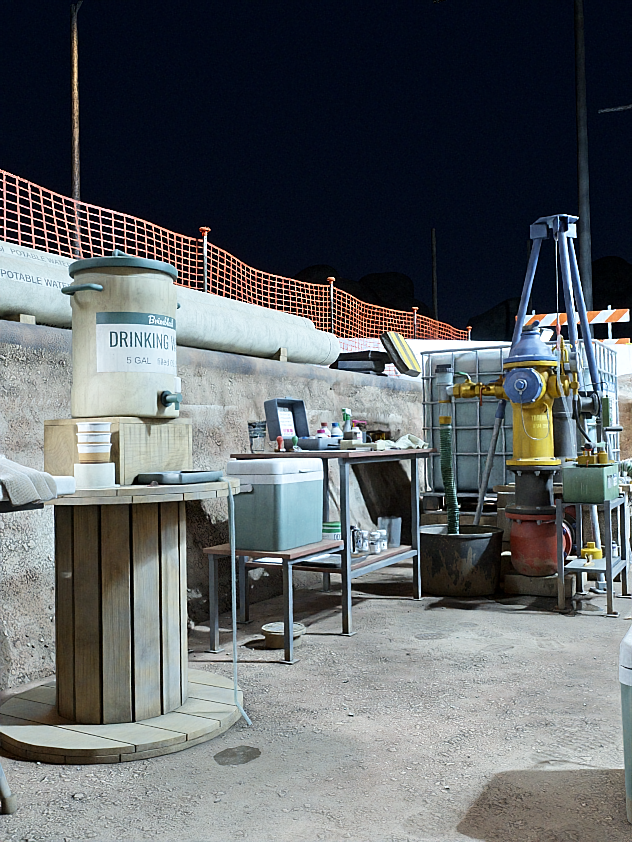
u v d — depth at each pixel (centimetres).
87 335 222.9
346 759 199.2
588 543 388.1
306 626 341.8
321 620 352.6
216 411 441.8
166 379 229.4
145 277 224.6
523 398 390.0
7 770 196.3
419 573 394.4
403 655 293.5
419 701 242.1
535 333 404.4
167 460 232.8
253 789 183.0
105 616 216.4
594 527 412.4
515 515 398.4
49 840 161.2
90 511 217.6
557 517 362.8
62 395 344.2
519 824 164.4
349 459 330.3
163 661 222.8
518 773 189.3
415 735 214.5
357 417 601.2
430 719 226.5
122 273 222.3
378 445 354.4
